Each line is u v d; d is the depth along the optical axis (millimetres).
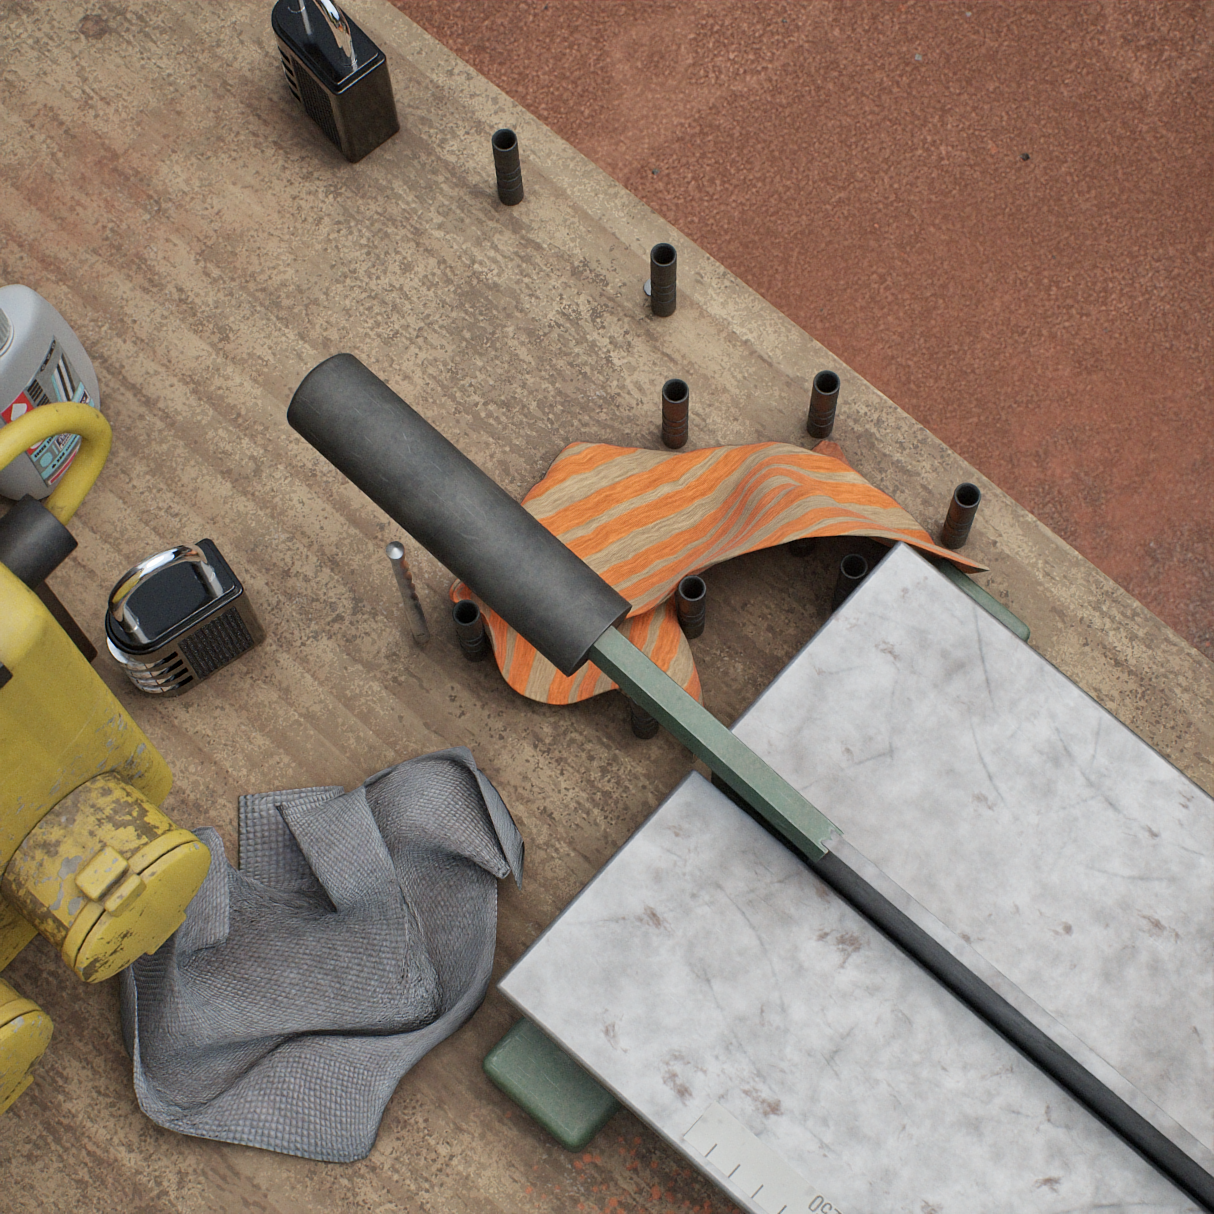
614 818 912
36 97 1005
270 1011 877
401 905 867
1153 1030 811
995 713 844
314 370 816
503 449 955
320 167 993
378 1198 872
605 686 902
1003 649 850
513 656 920
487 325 971
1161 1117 768
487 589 812
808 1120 804
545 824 912
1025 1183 797
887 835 832
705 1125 804
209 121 1000
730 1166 800
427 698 926
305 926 892
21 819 739
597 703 925
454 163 992
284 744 922
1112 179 1928
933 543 939
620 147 1941
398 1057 862
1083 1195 795
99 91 1005
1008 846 830
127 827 756
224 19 1014
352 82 939
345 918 884
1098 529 1841
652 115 1949
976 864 828
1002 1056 809
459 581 897
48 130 1000
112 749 762
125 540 947
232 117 1000
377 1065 861
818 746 841
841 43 1967
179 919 800
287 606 938
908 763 839
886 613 855
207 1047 864
